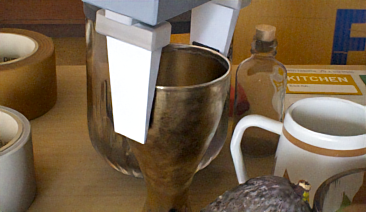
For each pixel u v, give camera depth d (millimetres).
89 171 511
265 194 318
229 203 326
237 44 874
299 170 389
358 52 895
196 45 415
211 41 411
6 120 482
